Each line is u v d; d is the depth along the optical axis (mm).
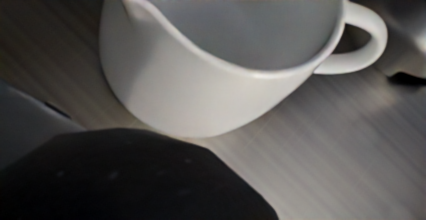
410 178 342
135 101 275
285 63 301
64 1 311
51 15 305
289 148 323
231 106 257
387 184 336
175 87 252
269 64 313
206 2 326
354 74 356
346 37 364
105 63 280
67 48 302
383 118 351
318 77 346
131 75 263
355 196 326
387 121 351
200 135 288
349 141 337
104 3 271
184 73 244
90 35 309
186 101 257
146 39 244
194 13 324
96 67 303
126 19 249
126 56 259
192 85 247
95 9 315
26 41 296
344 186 326
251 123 321
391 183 337
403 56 349
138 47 250
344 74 353
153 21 236
